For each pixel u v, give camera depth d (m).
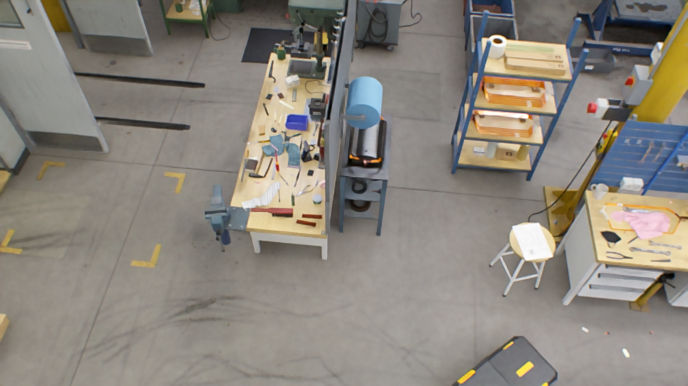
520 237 4.235
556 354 4.280
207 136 5.489
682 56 3.428
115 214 4.935
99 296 4.475
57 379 4.082
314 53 4.648
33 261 4.644
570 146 5.521
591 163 5.399
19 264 4.624
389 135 4.495
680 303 4.279
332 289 4.559
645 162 3.947
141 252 4.718
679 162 3.824
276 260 4.704
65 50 6.183
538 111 4.551
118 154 5.333
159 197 5.052
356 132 4.406
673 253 3.888
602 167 4.033
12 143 5.035
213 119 5.623
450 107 5.795
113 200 5.021
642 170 4.016
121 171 5.214
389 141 4.458
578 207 4.461
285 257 4.722
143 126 5.545
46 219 4.888
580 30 6.590
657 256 3.871
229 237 4.104
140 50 6.082
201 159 5.319
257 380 4.116
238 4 6.564
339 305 4.479
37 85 4.670
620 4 6.182
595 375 4.191
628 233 3.977
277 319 4.397
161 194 5.072
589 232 4.126
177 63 6.095
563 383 4.151
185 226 4.879
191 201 5.034
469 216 5.007
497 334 4.365
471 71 4.751
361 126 3.798
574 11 6.803
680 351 4.313
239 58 6.163
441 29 6.536
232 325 4.360
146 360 4.182
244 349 4.250
